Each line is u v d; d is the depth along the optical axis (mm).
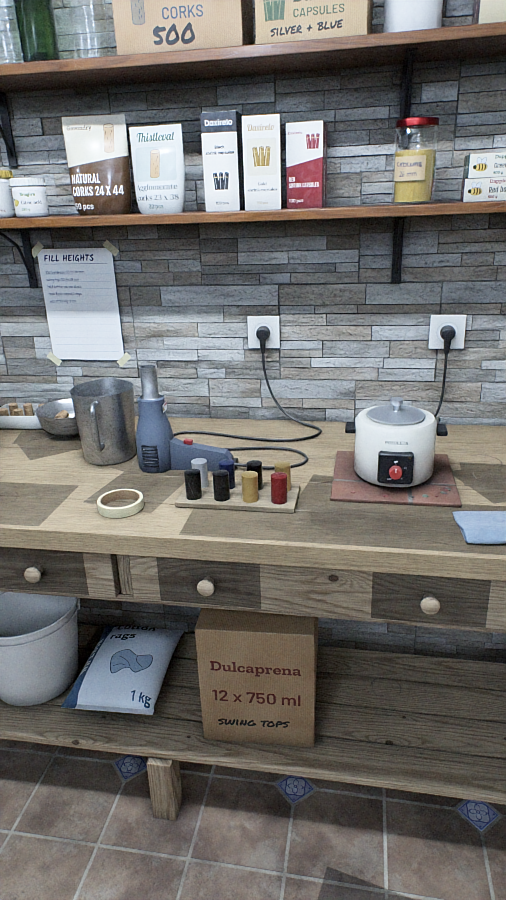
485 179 1287
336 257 1532
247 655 1414
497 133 1376
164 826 1540
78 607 1680
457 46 1215
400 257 1499
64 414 1668
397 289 1535
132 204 1575
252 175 1363
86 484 1359
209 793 1618
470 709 1588
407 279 1524
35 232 1647
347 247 1522
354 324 1585
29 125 1548
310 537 1116
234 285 1605
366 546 1081
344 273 1543
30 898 1399
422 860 1442
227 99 1445
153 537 1140
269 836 1506
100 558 1211
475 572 1049
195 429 1658
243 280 1596
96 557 1211
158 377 1741
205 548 1128
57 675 1653
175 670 1754
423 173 1271
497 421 1615
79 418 1421
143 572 1205
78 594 1254
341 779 1423
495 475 1327
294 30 1219
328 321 1594
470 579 1083
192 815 1564
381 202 1470
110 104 1497
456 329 1534
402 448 1220
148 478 1377
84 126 1445
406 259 1506
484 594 1089
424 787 1389
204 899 1381
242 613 1450
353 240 1513
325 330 1603
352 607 1149
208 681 1458
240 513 1210
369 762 1452
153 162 1405
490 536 1069
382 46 1186
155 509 1238
